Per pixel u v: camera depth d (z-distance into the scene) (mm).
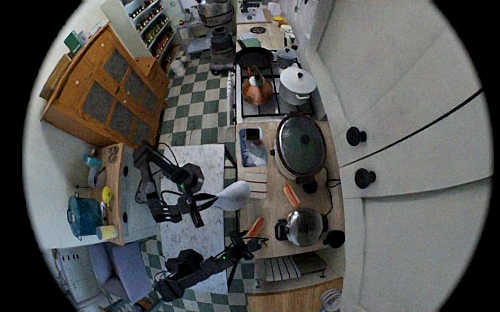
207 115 1943
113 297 1057
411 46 76
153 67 1572
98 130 760
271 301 629
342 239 674
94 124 706
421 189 101
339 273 732
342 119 281
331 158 847
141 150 494
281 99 963
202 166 929
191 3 1402
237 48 1101
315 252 1214
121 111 1046
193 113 1955
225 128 1890
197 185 889
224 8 1051
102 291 1032
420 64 73
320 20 249
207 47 2059
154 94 1621
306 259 1104
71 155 637
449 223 53
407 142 124
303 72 797
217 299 1321
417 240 96
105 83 747
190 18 1435
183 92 2062
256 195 789
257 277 886
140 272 1026
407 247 110
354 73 215
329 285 646
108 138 896
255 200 787
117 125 1009
